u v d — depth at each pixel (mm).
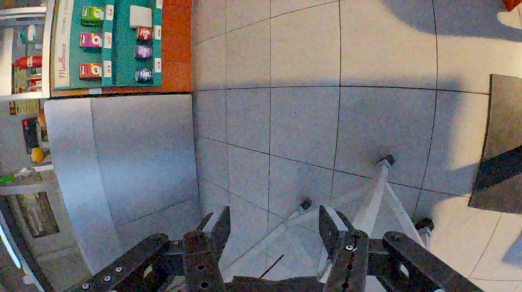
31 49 2547
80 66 699
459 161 421
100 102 883
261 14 850
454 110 423
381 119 583
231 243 1278
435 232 471
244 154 1053
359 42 593
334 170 720
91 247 836
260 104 930
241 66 982
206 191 1392
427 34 442
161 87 1149
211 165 1292
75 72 757
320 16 668
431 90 465
